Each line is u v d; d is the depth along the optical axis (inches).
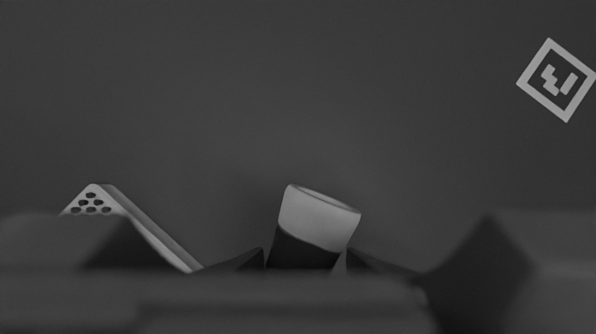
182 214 9.08
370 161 9.58
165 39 9.58
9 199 8.83
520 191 9.78
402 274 3.26
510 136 9.94
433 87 9.96
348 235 5.02
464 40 10.19
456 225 9.54
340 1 10.06
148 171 9.15
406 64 9.98
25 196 8.87
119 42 9.49
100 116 9.22
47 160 9.00
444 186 9.64
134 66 9.44
